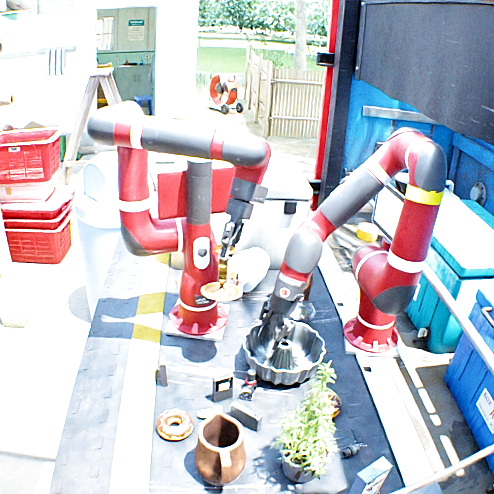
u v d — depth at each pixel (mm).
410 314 1673
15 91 5191
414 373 1401
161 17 4980
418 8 1270
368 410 1256
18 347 2384
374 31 1674
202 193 1332
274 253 1919
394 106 2114
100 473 1000
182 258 1891
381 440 1149
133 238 1393
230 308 1694
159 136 1067
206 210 1367
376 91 2071
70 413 1214
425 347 1523
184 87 4367
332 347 1519
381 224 1402
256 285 1778
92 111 5490
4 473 1602
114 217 2239
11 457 1693
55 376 2224
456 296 1364
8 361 2266
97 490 951
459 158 2176
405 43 1405
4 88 5144
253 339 1462
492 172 1880
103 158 2250
